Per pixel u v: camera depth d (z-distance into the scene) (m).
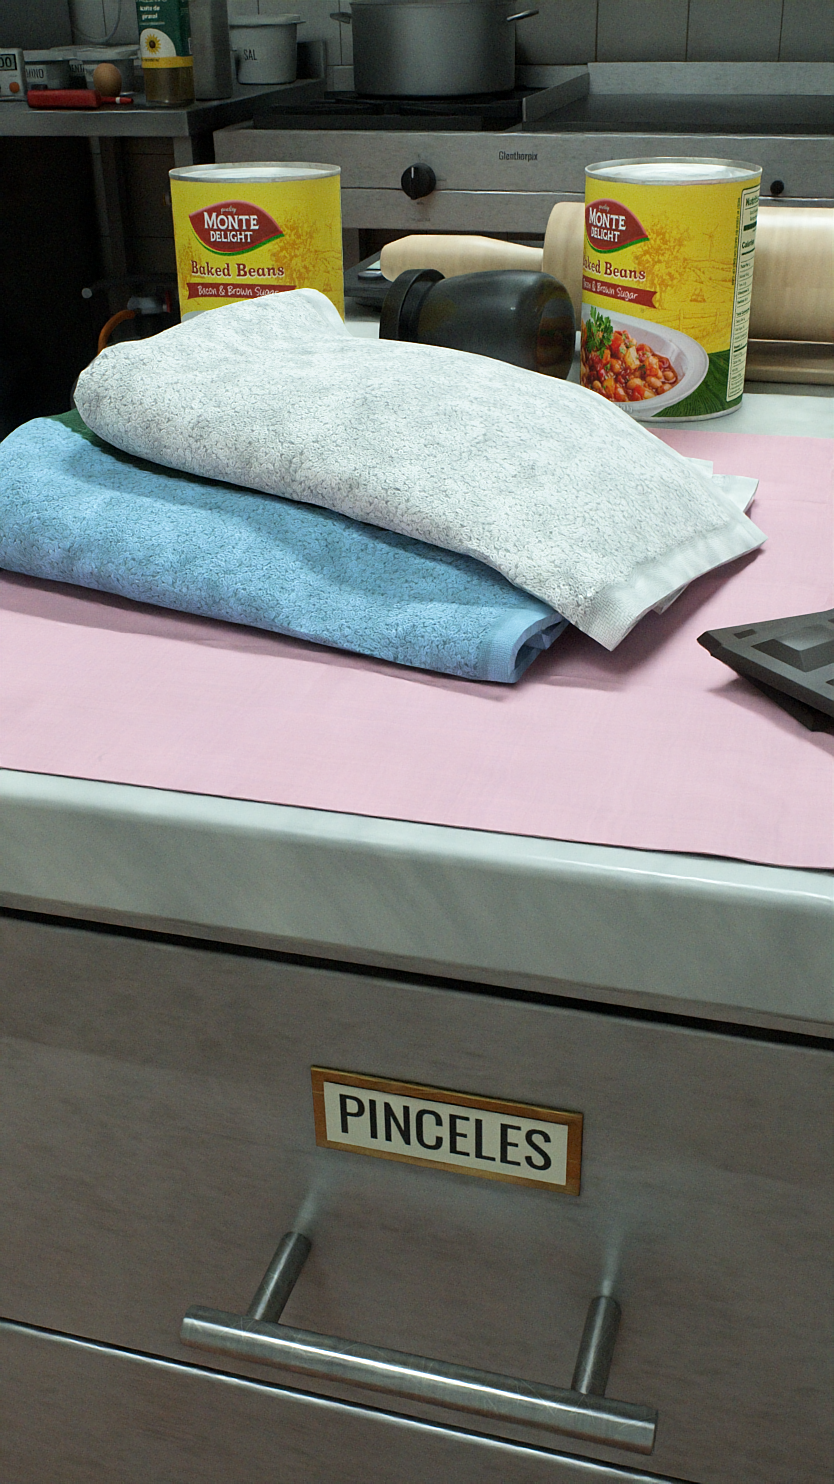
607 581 0.421
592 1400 0.394
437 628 0.421
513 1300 0.438
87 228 2.767
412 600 0.430
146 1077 0.437
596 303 0.645
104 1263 0.484
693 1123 0.387
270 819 0.359
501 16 2.255
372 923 0.360
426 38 2.223
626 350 0.642
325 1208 0.442
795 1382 0.421
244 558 0.449
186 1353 0.495
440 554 0.443
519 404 0.476
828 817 0.351
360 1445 0.492
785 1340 0.414
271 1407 0.496
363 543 0.449
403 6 2.207
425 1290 0.447
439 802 0.362
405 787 0.369
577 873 0.338
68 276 2.721
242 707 0.409
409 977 0.395
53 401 2.722
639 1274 0.418
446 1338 0.454
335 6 2.524
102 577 0.464
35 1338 0.516
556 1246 0.422
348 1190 0.435
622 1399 0.445
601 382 0.657
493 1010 0.388
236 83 2.511
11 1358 0.525
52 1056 0.444
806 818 0.352
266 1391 0.493
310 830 0.355
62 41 2.604
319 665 0.432
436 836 0.350
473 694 0.413
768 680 0.397
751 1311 0.413
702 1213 0.401
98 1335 0.504
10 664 0.438
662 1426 0.446
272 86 2.432
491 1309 0.442
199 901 0.372
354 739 0.391
